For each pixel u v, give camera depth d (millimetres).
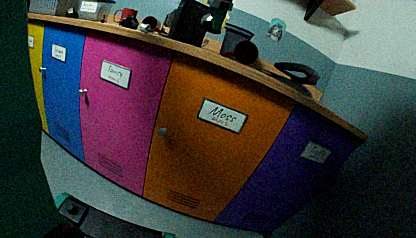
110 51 463
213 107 489
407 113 260
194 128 527
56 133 683
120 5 804
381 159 327
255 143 520
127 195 782
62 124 640
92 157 680
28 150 62
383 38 391
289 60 825
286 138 499
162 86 488
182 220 778
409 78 262
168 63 459
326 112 417
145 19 635
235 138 522
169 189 660
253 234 801
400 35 293
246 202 638
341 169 515
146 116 535
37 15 392
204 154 560
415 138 213
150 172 637
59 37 458
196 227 762
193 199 663
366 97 484
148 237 435
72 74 516
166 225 710
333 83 768
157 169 623
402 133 267
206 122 514
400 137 272
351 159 479
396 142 284
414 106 235
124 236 431
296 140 497
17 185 54
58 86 552
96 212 460
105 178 807
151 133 558
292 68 561
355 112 539
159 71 472
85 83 523
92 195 658
